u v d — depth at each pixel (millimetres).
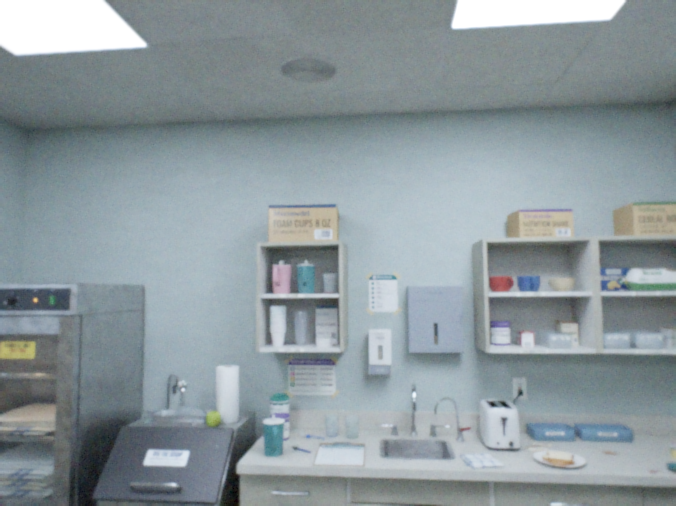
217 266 2921
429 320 2676
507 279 2486
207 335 2896
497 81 2457
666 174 2705
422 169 2842
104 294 2520
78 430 2296
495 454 2310
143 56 2169
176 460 2310
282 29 1957
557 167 2766
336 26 1935
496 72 2355
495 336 2529
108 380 2544
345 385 2793
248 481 2229
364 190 2867
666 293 2376
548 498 2096
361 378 2787
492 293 2458
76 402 2285
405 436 2607
